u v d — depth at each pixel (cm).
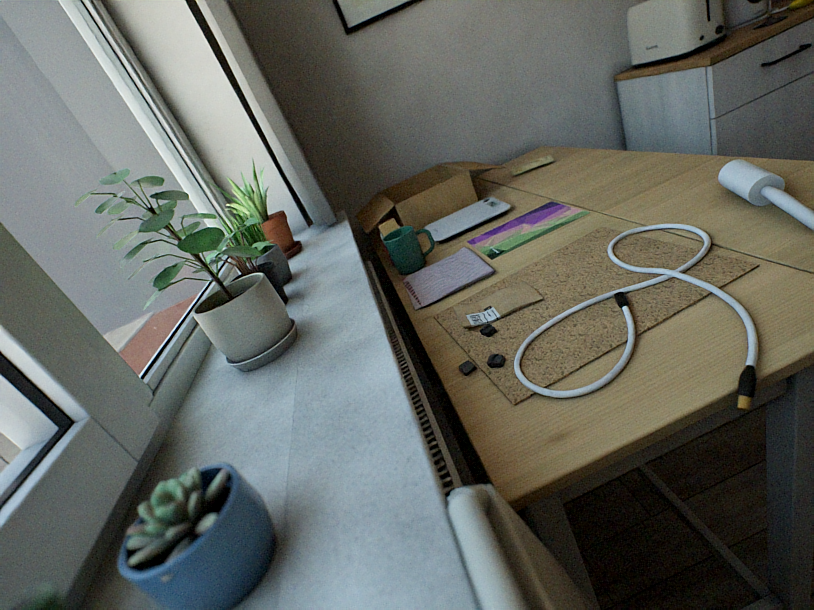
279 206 127.3
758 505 97.4
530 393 51.1
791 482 55.7
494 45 144.3
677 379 44.8
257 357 55.9
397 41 137.8
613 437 41.9
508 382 54.3
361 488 31.7
